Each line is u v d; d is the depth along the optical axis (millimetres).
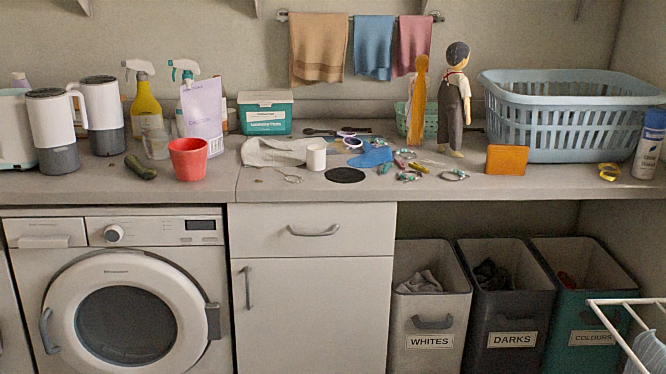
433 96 2132
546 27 2052
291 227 1611
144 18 1959
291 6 1971
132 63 1797
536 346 1957
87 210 1575
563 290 1890
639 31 1932
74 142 1622
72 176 1610
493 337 1928
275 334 1771
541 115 1992
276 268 1674
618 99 1639
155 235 1617
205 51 2017
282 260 1664
